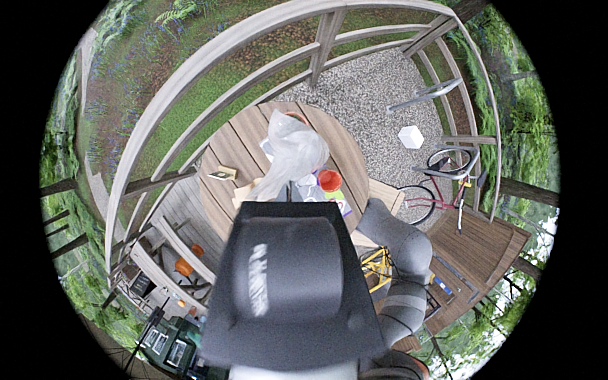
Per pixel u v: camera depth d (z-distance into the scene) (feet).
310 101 4.272
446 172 3.540
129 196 1.651
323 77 4.078
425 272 0.952
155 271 2.827
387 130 4.636
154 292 6.742
